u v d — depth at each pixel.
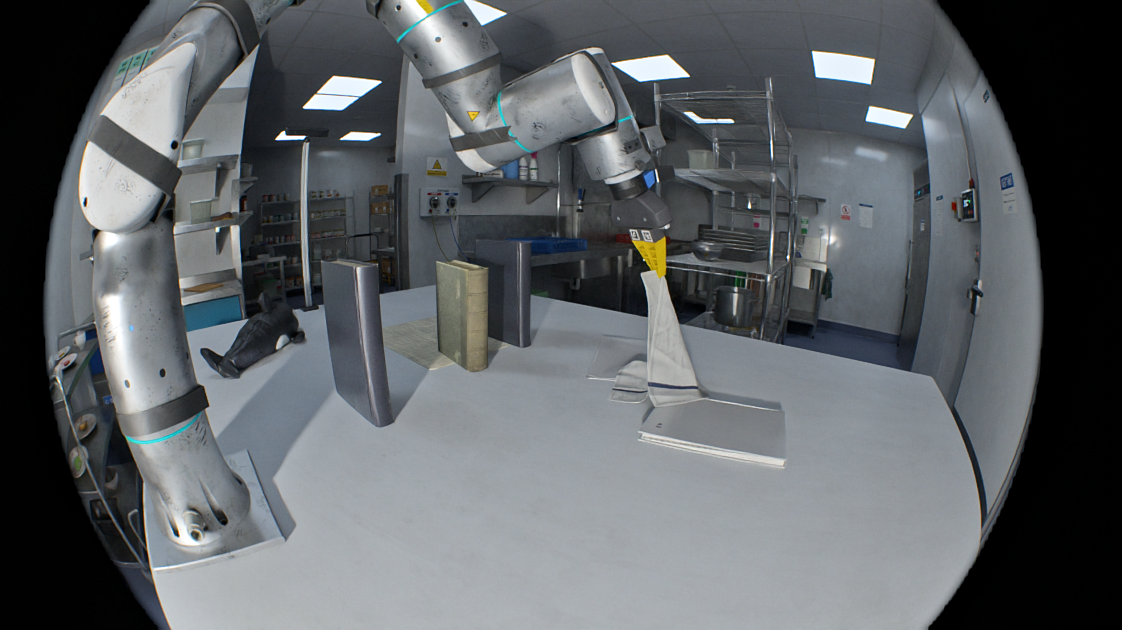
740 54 2.298
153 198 0.151
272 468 0.386
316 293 5.872
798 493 0.361
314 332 0.961
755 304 2.528
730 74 2.770
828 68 2.001
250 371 0.667
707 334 1.018
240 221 2.724
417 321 1.095
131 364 0.175
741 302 2.038
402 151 2.592
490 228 3.359
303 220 1.135
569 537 0.340
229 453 0.389
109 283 0.153
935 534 0.186
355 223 6.687
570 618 0.241
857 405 0.548
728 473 0.426
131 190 0.128
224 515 0.252
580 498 0.402
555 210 4.007
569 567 0.300
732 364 0.795
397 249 2.797
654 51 2.586
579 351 0.886
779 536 0.300
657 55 2.657
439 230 2.983
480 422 0.567
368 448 0.472
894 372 0.669
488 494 0.405
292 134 1.022
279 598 0.203
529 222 3.716
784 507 0.343
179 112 0.148
